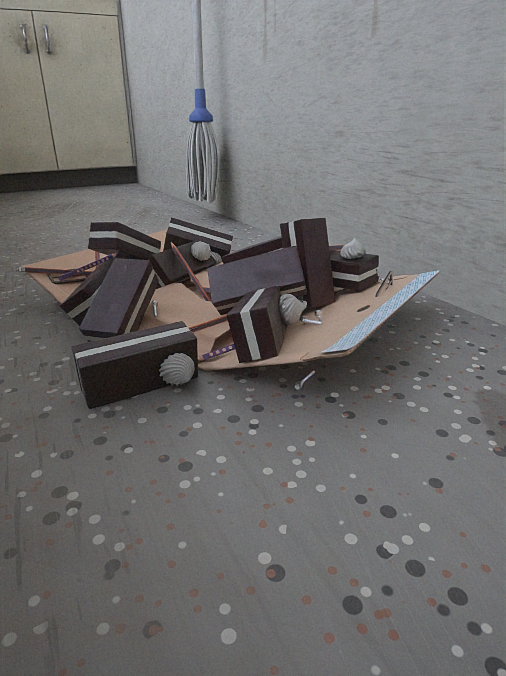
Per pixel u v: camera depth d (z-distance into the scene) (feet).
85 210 4.999
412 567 0.868
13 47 5.968
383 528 0.958
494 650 0.715
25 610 0.788
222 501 1.036
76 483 1.089
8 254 3.205
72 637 0.745
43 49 6.143
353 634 0.749
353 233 2.764
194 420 1.329
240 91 3.671
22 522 0.976
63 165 6.882
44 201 5.777
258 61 3.315
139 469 1.136
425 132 2.106
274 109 3.264
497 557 0.882
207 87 4.245
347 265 2.015
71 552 0.905
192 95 4.627
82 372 1.299
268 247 2.081
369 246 2.656
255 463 1.155
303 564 0.879
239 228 3.932
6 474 1.116
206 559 0.892
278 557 0.895
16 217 4.678
